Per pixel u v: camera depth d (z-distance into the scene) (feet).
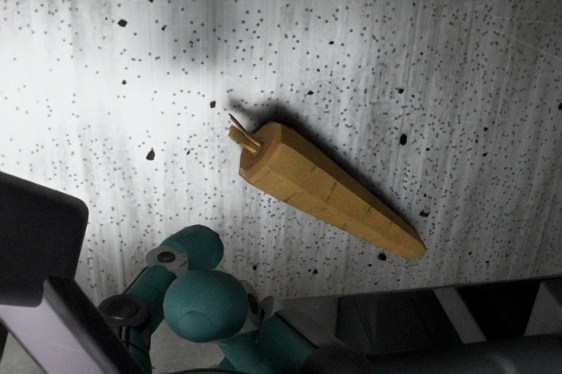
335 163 1.009
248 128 1.005
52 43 0.885
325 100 1.005
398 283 1.218
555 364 1.473
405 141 1.055
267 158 0.925
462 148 1.093
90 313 0.323
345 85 0.998
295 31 0.941
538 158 1.133
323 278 1.179
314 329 0.486
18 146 0.951
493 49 1.011
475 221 1.177
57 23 0.873
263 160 0.926
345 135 1.041
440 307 2.975
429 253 1.195
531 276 1.275
